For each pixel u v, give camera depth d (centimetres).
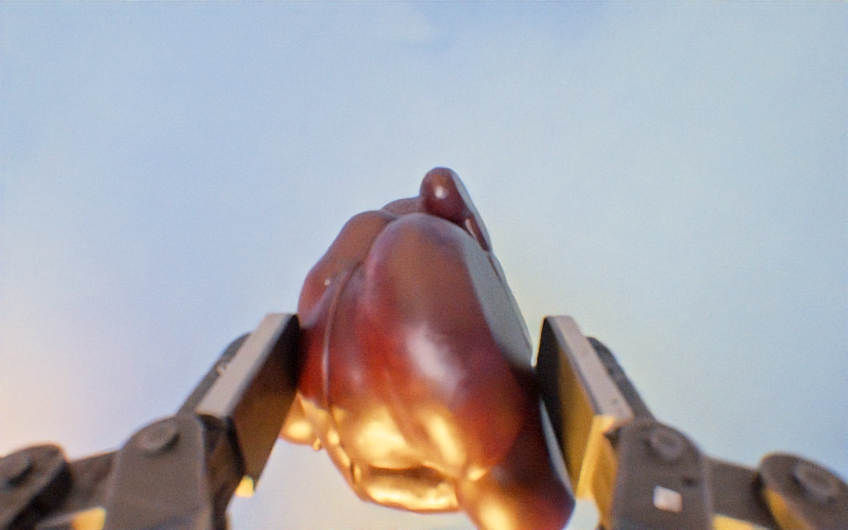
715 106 21.9
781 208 22.6
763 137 22.1
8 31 21.8
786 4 21.3
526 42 21.6
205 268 23.3
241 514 25.2
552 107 22.0
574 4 21.4
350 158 22.5
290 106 22.2
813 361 23.6
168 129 22.4
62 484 6.0
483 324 8.5
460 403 8.0
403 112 22.1
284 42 21.8
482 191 22.6
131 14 21.7
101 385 24.3
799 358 23.6
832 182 22.4
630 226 22.8
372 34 21.7
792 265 23.0
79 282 23.5
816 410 24.0
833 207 22.5
